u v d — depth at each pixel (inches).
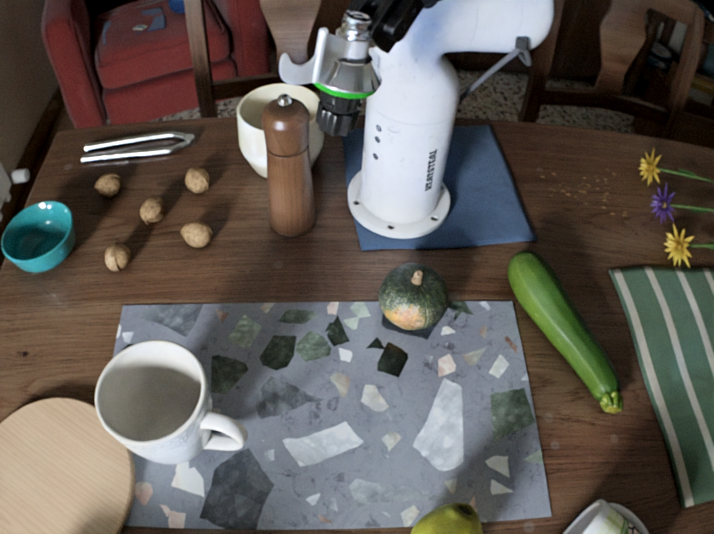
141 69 58.52
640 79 86.77
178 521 18.93
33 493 18.66
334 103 13.33
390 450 20.50
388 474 20.04
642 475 20.05
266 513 19.21
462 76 82.22
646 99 72.82
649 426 21.12
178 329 22.90
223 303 23.66
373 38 12.39
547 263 22.75
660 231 26.68
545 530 19.04
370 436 20.77
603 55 41.01
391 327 23.18
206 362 22.16
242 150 26.28
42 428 19.99
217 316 23.26
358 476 19.98
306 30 40.08
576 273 24.98
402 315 21.84
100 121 63.08
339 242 25.47
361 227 25.80
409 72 18.44
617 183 28.34
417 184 23.35
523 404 21.53
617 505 18.85
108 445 19.75
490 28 16.94
